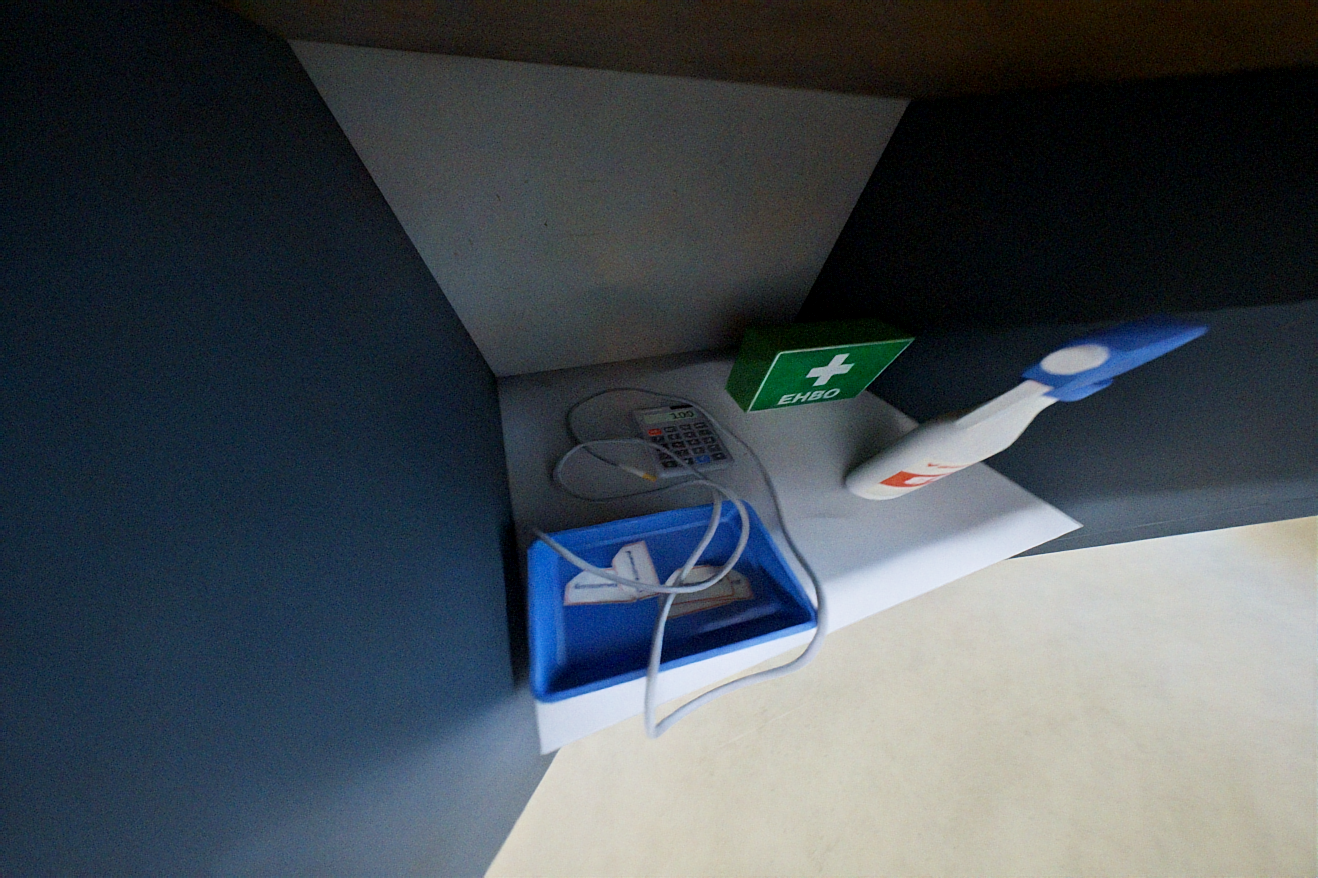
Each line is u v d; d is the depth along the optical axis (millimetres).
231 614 74
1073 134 260
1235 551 799
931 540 316
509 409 451
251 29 172
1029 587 716
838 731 529
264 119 154
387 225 270
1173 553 790
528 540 304
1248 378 228
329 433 123
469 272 364
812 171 379
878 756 508
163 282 85
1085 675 596
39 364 59
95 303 70
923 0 124
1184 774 503
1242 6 119
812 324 405
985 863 434
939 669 597
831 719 540
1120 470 297
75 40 85
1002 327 339
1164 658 621
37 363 59
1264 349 219
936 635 639
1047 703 564
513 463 376
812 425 444
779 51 195
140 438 69
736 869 425
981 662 607
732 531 315
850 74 245
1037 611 679
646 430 404
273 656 79
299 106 194
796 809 465
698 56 212
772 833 448
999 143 298
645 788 476
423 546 156
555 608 255
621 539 303
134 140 91
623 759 497
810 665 596
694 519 307
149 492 67
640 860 428
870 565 295
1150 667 609
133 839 51
